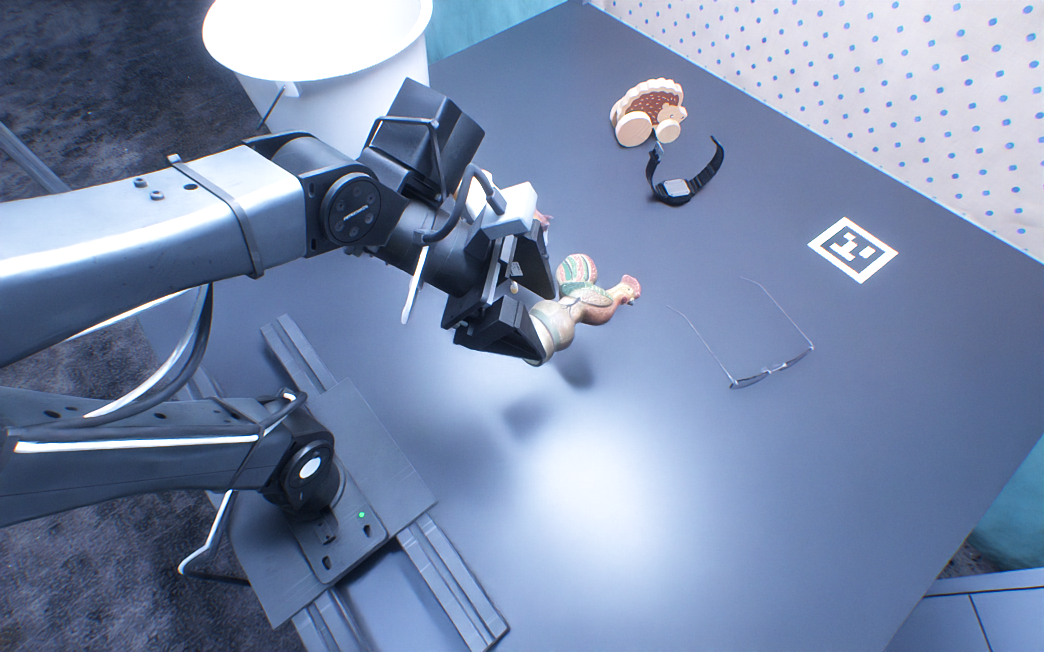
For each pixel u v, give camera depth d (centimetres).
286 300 72.2
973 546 135.2
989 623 68.4
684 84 95.7
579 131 89.5
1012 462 58.7
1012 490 116.8
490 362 66.5
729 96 93.6
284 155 30.7
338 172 30.0
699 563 53.9
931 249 74.7
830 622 50.9
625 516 56.4
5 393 25.5
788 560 53.9
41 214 22.2
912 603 51.6
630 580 53.2
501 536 55.6
